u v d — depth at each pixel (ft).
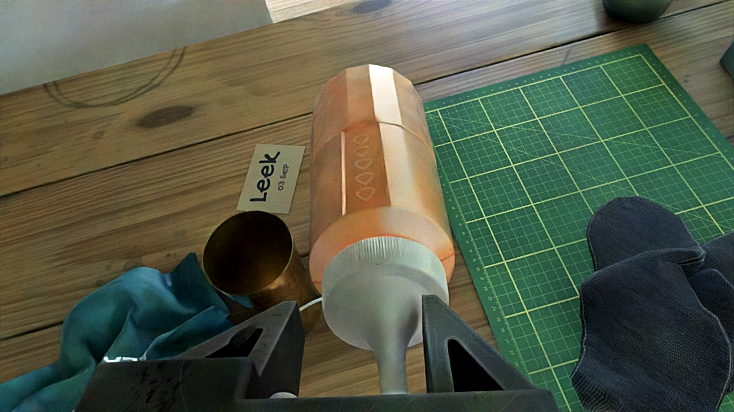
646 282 1.255
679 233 1.431
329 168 0.610
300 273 1.177
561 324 1.365
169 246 1.659
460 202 1.603
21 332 1.562
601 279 1.319
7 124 2.067
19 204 1.832
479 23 2.043
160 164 1.852
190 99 2.014
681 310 1.211
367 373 1.368
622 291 1.278
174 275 1.583
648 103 1.719
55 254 1.698
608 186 1.569
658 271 1.255
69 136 1.987
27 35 2.546
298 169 1.757
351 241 0.513
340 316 0.496
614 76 1.799
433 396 0.274
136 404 0.285
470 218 1.569
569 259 1.459
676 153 1.602
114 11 2.738
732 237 1.408
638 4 1.848
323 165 0.632
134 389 0.293
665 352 1.210
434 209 0.542
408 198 0.526
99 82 2.136
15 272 1.679
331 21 2.162
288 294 1.150
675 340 1.207
